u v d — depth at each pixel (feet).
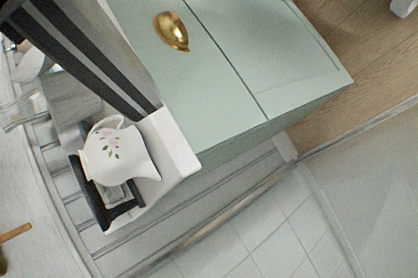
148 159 0.977
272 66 1.557
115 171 0.878
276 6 2.082
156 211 2.301
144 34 1.082
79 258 1.750
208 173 2.746
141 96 0.251
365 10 2.028
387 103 2.309
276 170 3.329
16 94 1.927
